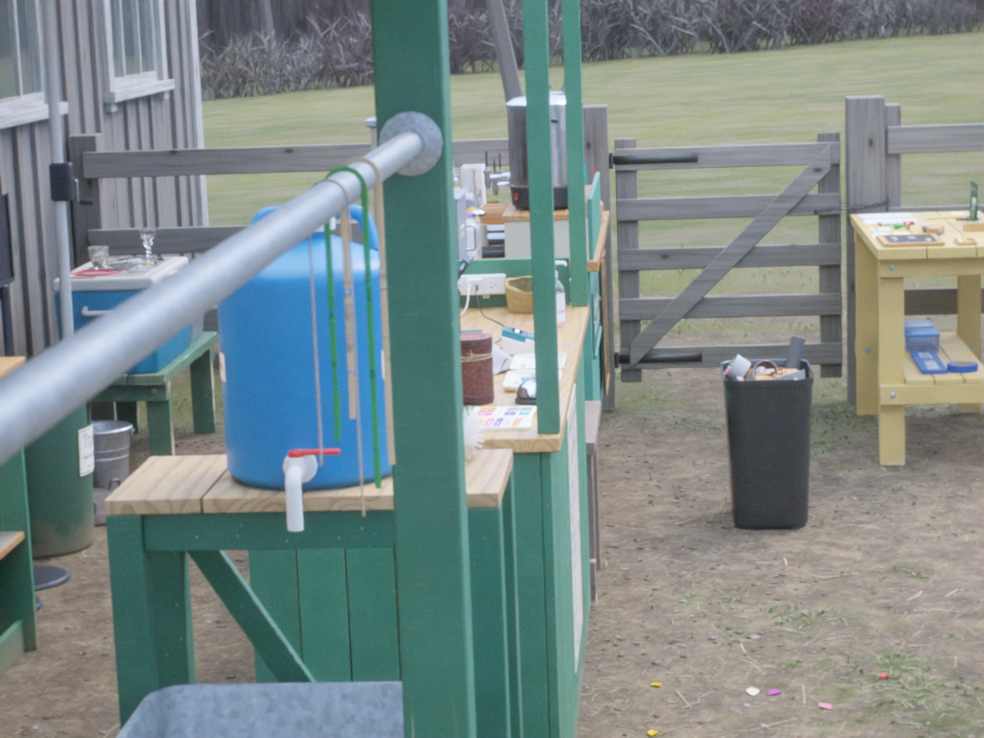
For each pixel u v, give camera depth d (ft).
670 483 25.739
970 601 20.517
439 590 7.478
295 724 10.349
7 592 20.022
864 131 29.290
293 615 14.478
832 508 24.252
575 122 19.366
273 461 10.247
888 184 29.471
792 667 18.773
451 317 7.312
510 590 10.996
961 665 18.655
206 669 19.336
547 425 14.185
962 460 26.355
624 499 25.037
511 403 15.275
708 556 22.451
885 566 21.825
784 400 23.075
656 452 27.441
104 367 3.068
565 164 23.051
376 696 10.303
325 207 5.103
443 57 7.192
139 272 26.981
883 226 27.700
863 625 19.895
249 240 4.260
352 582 14.407
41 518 23.277
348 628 14.471
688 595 21.042
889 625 19.865
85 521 23.619
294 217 4.732
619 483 25.837
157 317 3.409
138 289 26.585
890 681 18.308
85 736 17.704
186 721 10.382
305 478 10.190
